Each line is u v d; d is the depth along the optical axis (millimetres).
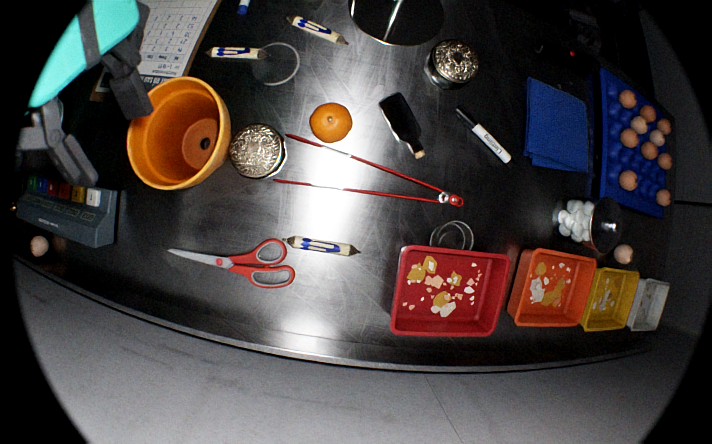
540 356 519
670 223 590
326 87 461
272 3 433
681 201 1024
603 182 513
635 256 573
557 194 524
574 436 350
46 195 379
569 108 500
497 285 485
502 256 466
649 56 1162
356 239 488
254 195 464
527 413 442
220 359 481
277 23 439
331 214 480
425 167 490
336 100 465
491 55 485
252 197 464
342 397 460
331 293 492
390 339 511
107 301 390
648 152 500
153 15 400
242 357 511
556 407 453
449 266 506
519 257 525
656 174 539
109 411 243
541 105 492
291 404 412
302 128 463
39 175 374
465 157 496
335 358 441
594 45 915
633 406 400
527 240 524
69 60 90
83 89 396
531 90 485
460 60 426
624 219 556
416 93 477
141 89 167
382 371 571
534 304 535
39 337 277
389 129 478
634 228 564
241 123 451
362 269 494
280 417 374
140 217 443
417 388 522
